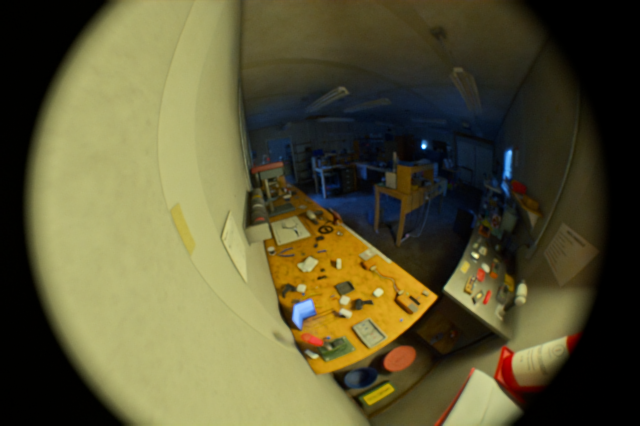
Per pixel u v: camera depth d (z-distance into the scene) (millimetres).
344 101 2991
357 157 4974
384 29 279
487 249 457
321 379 231
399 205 3432
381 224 2810
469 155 3542
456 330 365
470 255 531
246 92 1530
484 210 894
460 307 332
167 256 62
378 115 4823
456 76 270
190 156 143
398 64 843
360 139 6597
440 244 1844
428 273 1440
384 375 377
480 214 867
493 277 229
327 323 508
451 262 1398
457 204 2856
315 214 1486
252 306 232
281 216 1596
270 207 1663
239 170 748
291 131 5707
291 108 3214
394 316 460
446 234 2002
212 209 221
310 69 1243
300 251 1036
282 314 535
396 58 717
